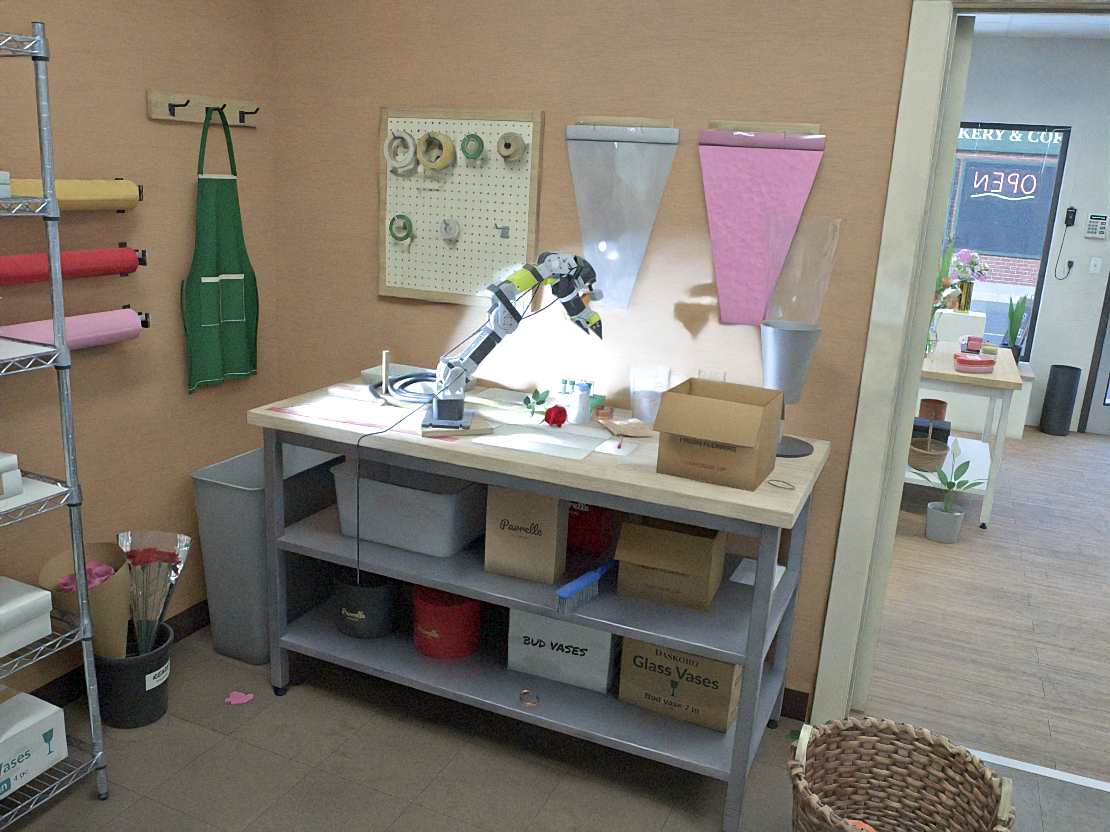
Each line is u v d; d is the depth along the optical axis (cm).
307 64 300.7
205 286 286.4
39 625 205.8
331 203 308.8
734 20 244.9
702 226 260.7
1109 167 617.1
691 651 219.4
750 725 217.2
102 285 257.3
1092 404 653.6
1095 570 409.4
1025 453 595.9
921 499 493.9
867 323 248.5
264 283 319.7
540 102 271.7
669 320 270.7
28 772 211.6
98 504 267.8
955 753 216.6
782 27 240.5
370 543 265.9
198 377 292.7
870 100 235.9
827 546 266.5
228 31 285.3
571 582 233.9
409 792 239.3
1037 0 214.8
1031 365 664.2
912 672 313.5
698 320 267.2
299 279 320.9
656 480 215.5
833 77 238.3
